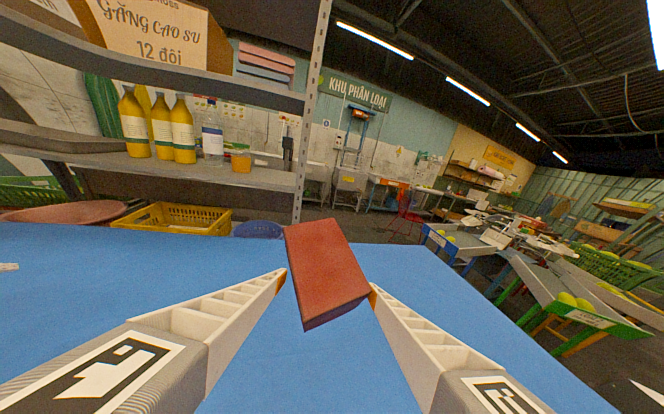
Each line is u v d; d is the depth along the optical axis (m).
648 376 1.026
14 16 0.295
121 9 0.330
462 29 2.609
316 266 0.106
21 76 0.842
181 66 0.390
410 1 2.342
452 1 2.172
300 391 0.241
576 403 0.276
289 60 0.489
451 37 2.745
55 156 0.388
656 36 0.985
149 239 0.460
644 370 1.063
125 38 0.351
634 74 2.501
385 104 3.008
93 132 1.132
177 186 0.848
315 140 3.034
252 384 0.234
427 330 0.061
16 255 0.299
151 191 0.818
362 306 0.436
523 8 2.003
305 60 2.418
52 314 0.226
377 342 0.350
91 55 0.342
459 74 3.094
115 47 0.352
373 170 3.608
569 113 3.865
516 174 4.880
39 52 0.433
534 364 0.343
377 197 3.961
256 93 0.521
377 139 3.310
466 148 3.937
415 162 3.730
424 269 0.674
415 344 0.053
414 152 3.645
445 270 0.701
